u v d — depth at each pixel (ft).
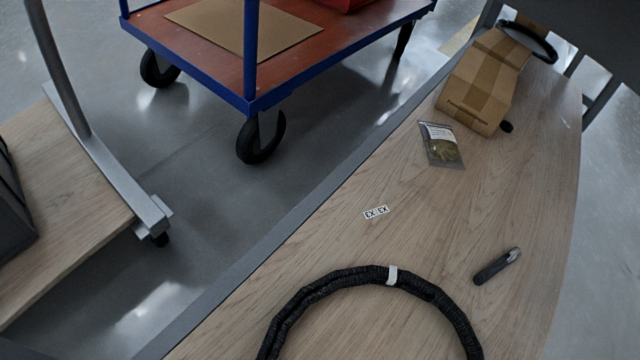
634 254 2.702
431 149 2.207
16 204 1.476
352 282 1.514
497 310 1.556
